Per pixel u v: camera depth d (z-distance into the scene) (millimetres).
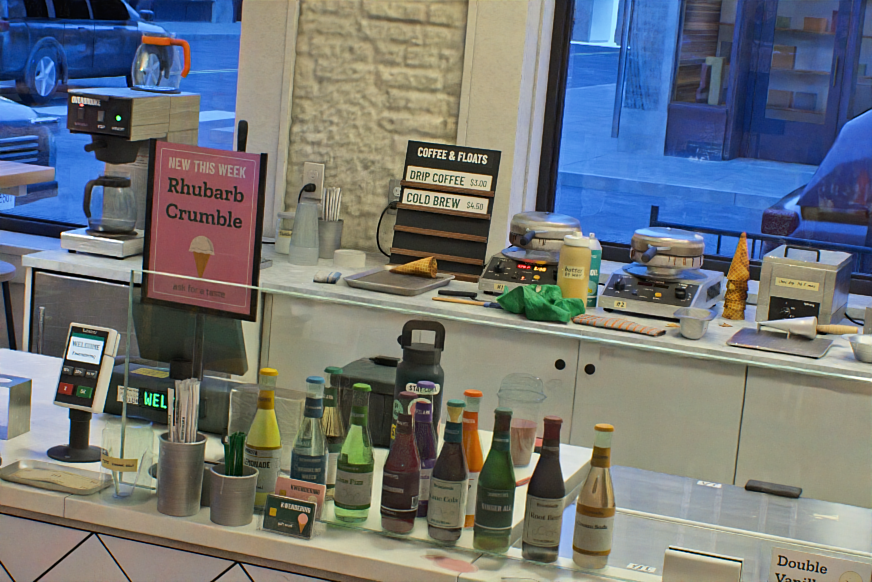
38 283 5217
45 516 3008
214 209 3069
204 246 3086
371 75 5772
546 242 5234
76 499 2960
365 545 2852
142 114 5233
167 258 3119
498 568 2796
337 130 5834
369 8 5734
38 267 5187
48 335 5230
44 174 6050
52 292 5206
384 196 5817
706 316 4896
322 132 5855
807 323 4870
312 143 5872
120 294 5131
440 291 5143
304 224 5923
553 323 4862
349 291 5077
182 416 2882
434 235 5473
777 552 2657
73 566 3007
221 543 2878
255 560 2886
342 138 5829
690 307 4923
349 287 5141
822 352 4718
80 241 5278
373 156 5803
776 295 5057
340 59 5796
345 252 5536
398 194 5780
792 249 5237
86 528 2985
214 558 2914
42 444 3265
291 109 5880
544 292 4965
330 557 2816
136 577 2968
